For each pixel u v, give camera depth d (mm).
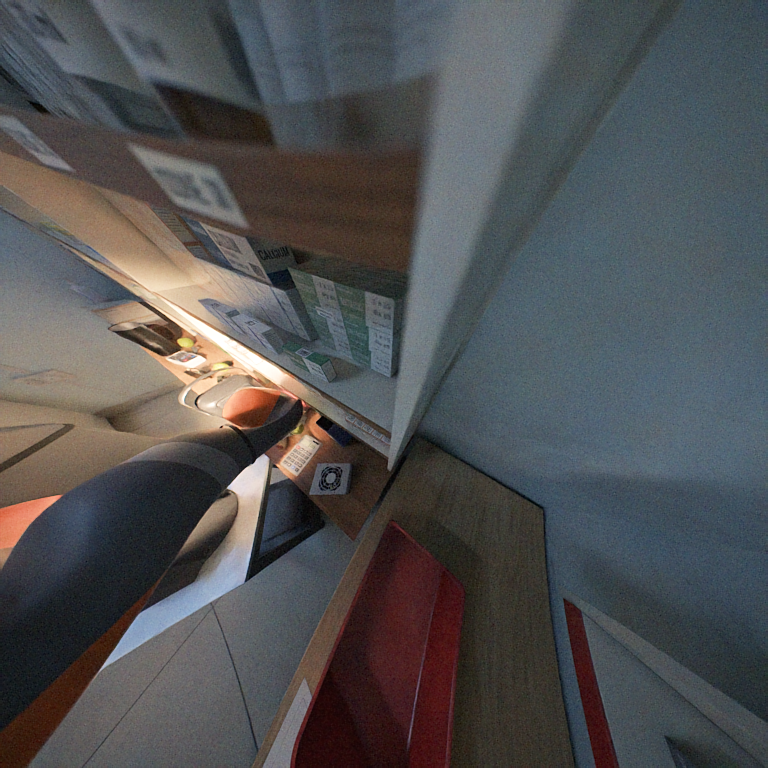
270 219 72
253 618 953
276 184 60
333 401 272
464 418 483
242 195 71
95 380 1548
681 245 150
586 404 270
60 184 395
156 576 208
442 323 61
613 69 90
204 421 1670
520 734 393
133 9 72
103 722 862
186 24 74
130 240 456
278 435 384
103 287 1383
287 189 59
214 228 273
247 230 85
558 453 381
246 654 901
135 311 1174
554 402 296
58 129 116
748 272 149
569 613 313
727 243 144
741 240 142
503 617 458
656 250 155
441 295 54
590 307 193
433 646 411
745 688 303
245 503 639
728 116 124
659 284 165
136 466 232
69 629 173
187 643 930
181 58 76
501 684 414
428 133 91
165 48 75
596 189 149
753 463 233
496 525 561
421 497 605
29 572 186
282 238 75
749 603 313
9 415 1268
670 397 218
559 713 406
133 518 207
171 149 77
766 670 297
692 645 333
